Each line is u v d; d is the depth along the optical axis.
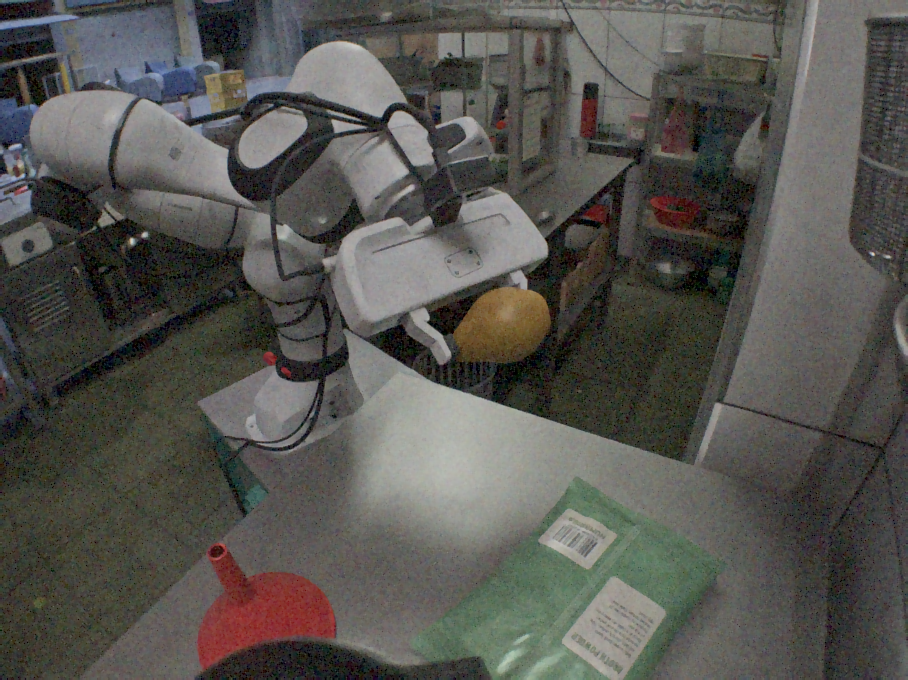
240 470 1.499
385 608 0.385
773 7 1.732
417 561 0.421
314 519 0.459
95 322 1.790
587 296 1.757
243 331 2.165
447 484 0.491
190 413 1.723
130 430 1.650
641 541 0.392
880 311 0.360
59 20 8.609
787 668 0.316
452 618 0.351
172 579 1.179
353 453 0.529
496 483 0.490
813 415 0.434
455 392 0.607
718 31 1.898
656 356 1.911
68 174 0.514
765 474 0.492
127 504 1.378
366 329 0.396
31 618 1.044
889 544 0.339
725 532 0.425
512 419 0.565
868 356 0.382
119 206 0.688
